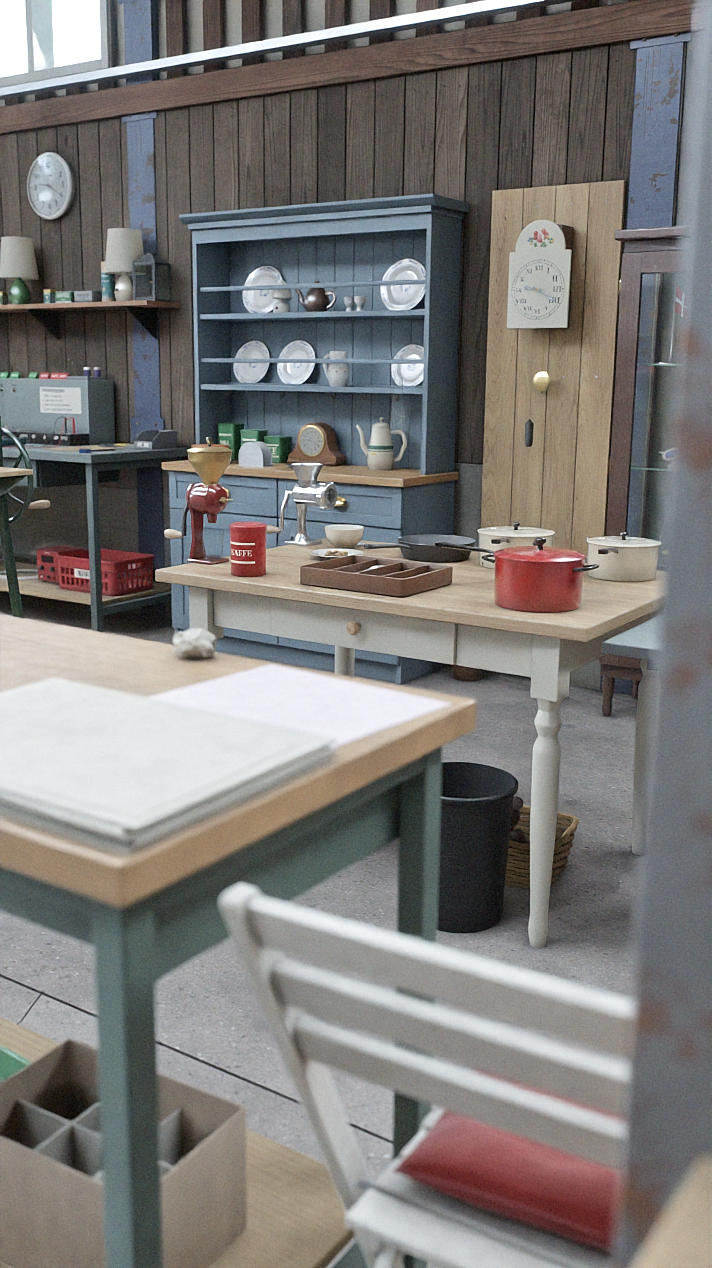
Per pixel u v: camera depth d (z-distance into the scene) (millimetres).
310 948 992
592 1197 1115
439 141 4877
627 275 4150
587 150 4541
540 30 4536
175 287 5785
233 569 2978
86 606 6507
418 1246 1138
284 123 5276
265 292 5439
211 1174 1428
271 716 1382
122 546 6293
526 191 4682
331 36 4988
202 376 5499
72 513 6462
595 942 2717
